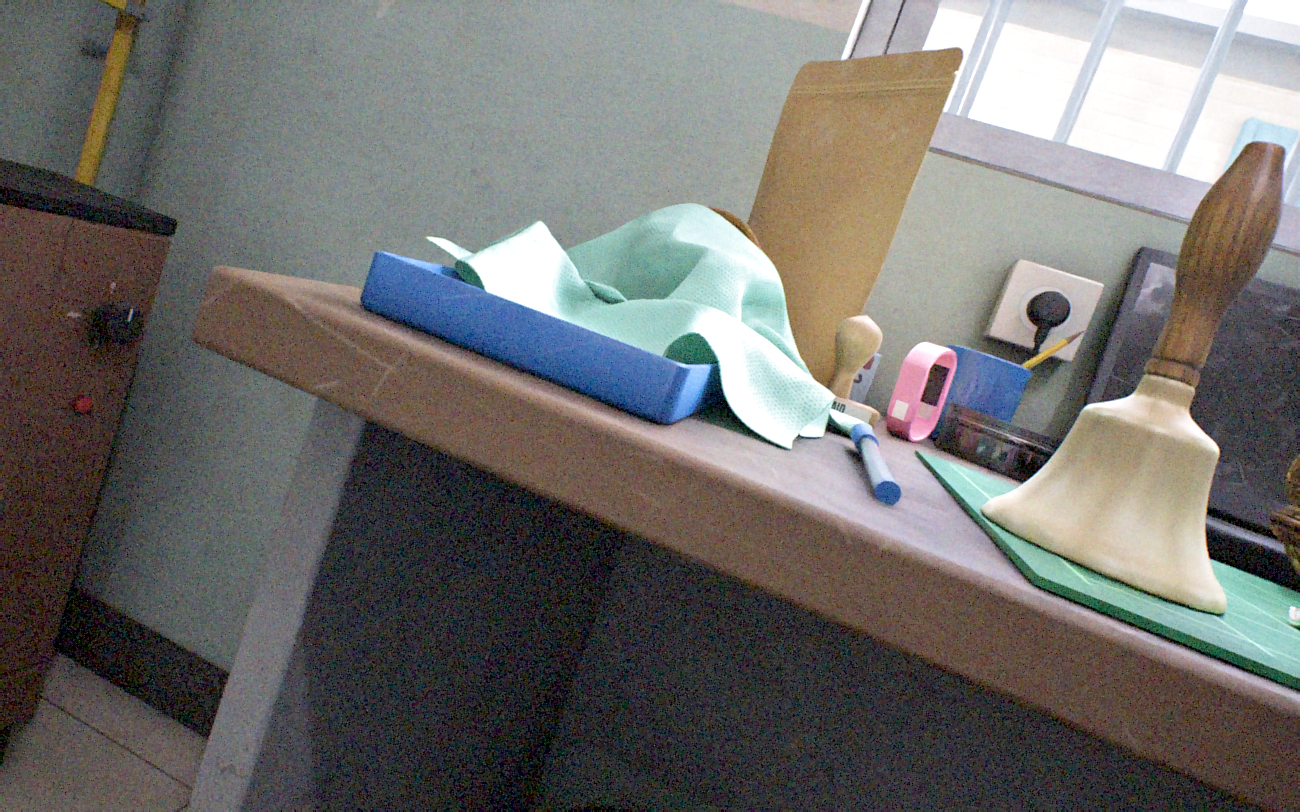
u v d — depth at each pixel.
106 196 0.856
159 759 1.027
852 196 0.600
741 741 0.860
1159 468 0.261
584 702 0.907
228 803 0.327
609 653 0.898
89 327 0.824
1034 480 0.291
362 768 0.433
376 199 1.017
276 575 0.320
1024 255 0.820
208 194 1.085
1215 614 0.256
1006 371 0.709
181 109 1.095
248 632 0.324
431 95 0.995
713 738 0.868
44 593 0.892
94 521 1.145
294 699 0.337
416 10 0.999
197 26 1.086
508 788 0.802
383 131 1.013
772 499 0.218
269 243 1.061
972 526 0.282
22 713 0.924
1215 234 0.268
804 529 0.216
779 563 0.218
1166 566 0.251
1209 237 0.269
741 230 0.528
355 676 0.383
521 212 0.965
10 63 0.915
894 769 0.819
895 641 0.210
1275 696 0.189
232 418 1.080
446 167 0.991
